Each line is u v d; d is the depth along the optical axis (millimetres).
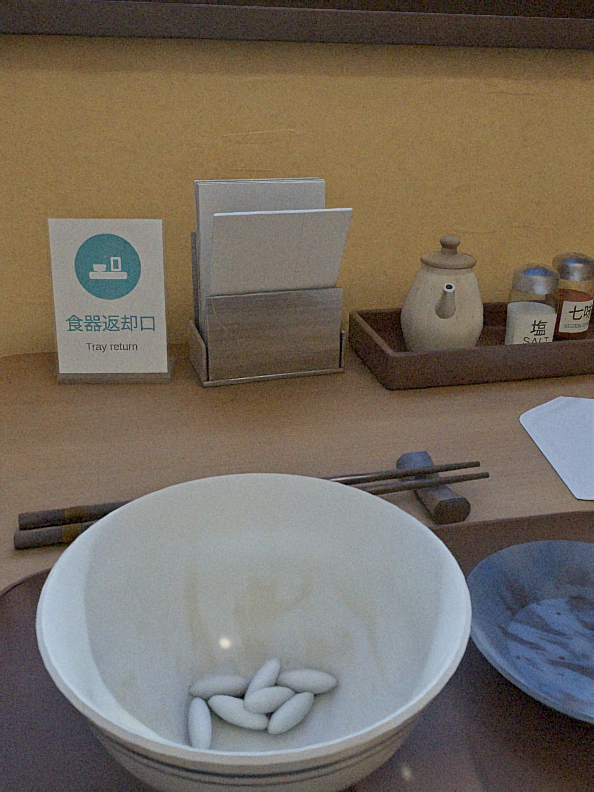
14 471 386
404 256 616
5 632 262
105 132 523
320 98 548
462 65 563
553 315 517
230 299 469
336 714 221
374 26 518
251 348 487
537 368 508
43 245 545
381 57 547
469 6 566
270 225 440
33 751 225
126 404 463
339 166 572
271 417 450
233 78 529
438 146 585
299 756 153
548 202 627
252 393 482
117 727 158
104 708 198
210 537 252
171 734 210
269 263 461
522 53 570
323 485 251
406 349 544
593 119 606
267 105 542
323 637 242
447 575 211
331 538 251
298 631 246
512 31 542
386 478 368
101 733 164
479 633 246
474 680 254
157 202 551
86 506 343
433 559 220
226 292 469
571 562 287
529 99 586
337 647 238
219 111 536
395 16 519
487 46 543
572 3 583
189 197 555
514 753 228
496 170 604
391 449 417
